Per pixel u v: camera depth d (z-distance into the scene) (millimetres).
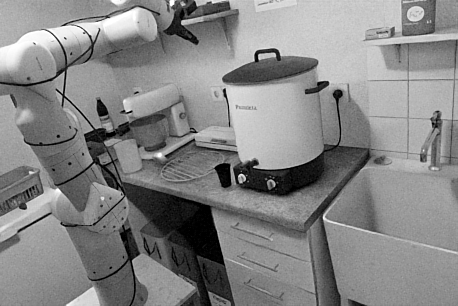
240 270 1496
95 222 859
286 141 1211
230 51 1757
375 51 1324
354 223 1359
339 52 1413
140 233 2063
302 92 1168
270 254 1321
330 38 1412
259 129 1211
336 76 1463
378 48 1312
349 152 1506
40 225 1692
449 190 1232
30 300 1691
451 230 1278
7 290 1606
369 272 1118
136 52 2235
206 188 1454
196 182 1524
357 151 1501
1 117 1993
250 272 1455
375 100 1402
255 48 1656
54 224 1744
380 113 1412
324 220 1139
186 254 1842
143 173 1734
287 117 1179
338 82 1469
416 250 968
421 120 1323
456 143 1278
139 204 2084
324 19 1395
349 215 1317
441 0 1126
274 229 1246
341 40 1388
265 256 1345
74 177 820
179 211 2318
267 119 1185
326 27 1403
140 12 993
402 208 1371
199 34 1839
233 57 1761
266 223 1260
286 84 1136
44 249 1719
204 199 1397
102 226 875
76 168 820
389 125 1409
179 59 2014
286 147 1220
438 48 1187
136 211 2074
